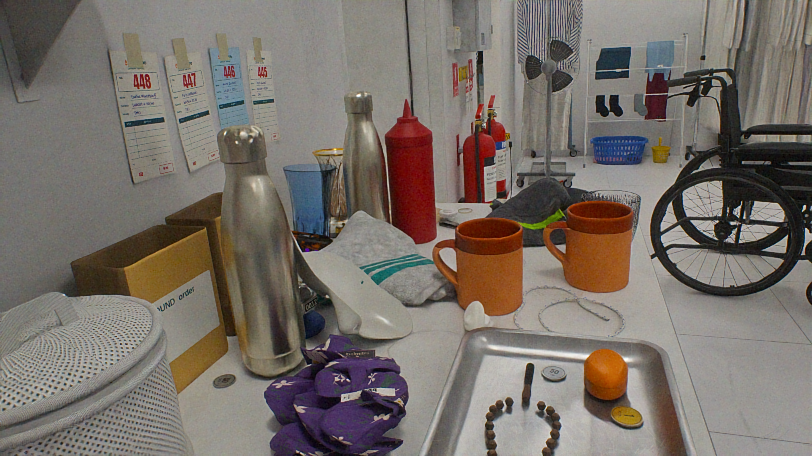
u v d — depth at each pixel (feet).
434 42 6.861
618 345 1.835
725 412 5.867
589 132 18.417
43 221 1.769
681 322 7.715
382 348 2.028
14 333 1.192
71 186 1.864
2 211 1.640
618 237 2.262
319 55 3.642
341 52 3.983
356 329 1.876
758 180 7.632
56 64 1.797
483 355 1.912
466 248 2.155
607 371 1.614
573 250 2.359
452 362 1.909
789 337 7.171
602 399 1.624
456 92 7.875
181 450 1.436
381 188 2.872
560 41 12.982
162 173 2.270
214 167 2.607
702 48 15.415
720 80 7.727
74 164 1.873
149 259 1.688
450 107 7.557
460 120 8.252
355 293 2.222
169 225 1.993
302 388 1.657
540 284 2.463
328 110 3.800
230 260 1.740
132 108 2.107
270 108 3.066
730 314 7.838
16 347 1.198
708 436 1.485
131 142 2.107
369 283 2.280
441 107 7.096
